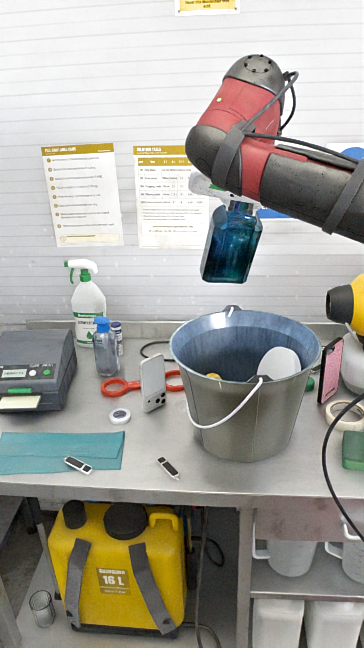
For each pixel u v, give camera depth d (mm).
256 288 1517
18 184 1443
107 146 1368
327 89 1252
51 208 1464
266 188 605
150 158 1372
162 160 1371
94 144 1369
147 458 1094
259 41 1218
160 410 1251
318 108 1274
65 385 1299
